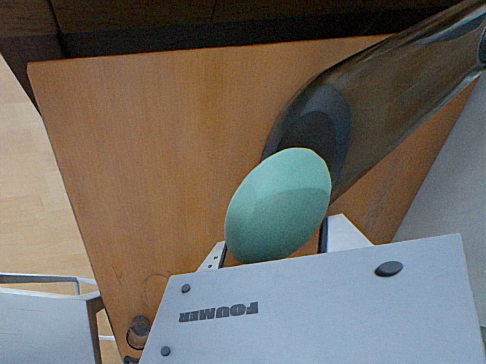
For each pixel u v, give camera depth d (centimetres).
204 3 13.6
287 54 14.0
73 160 15.6
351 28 19.0
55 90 13.5
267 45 13.7
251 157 17.1
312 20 17.9
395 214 21.8
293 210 8.4
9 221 77.6
